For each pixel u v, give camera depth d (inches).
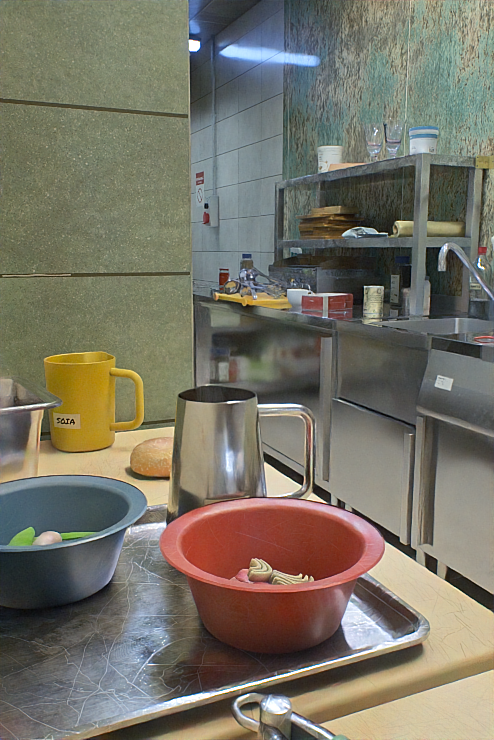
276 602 14.83
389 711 13.84
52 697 14.20
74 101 32.48
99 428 31.32
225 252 214.02
